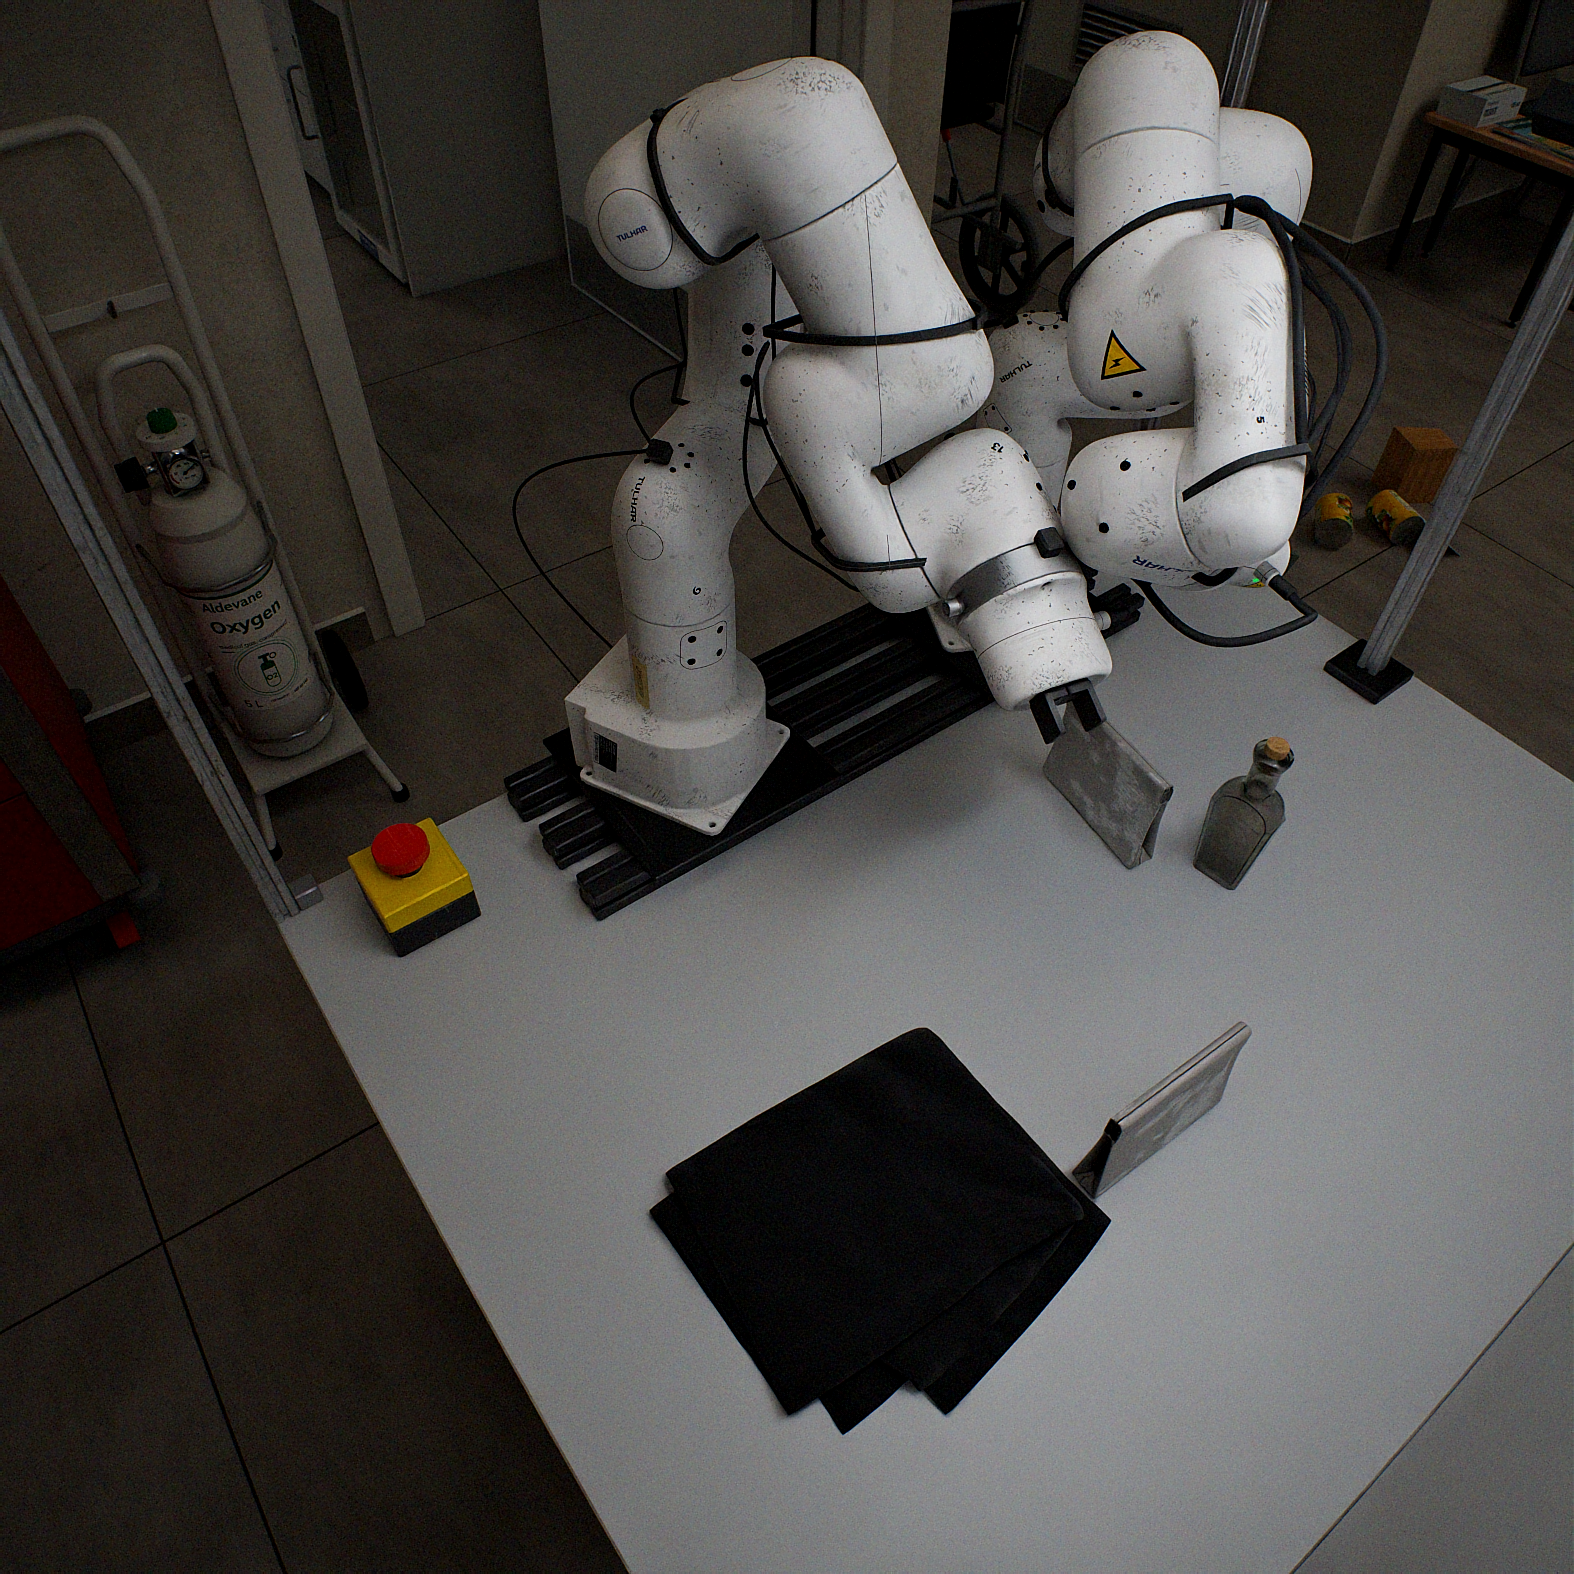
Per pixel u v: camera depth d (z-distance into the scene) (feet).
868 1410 2.122
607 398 9.115
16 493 5.329
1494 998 2.748
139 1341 4.353
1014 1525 2.000
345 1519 3.969
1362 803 3.170
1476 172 11.455
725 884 2.956
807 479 2.065
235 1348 4.351
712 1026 2.679
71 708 5.647
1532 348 2.672
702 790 2.894
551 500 8.162
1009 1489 2.039
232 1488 4.021
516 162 10.059
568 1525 3.979
